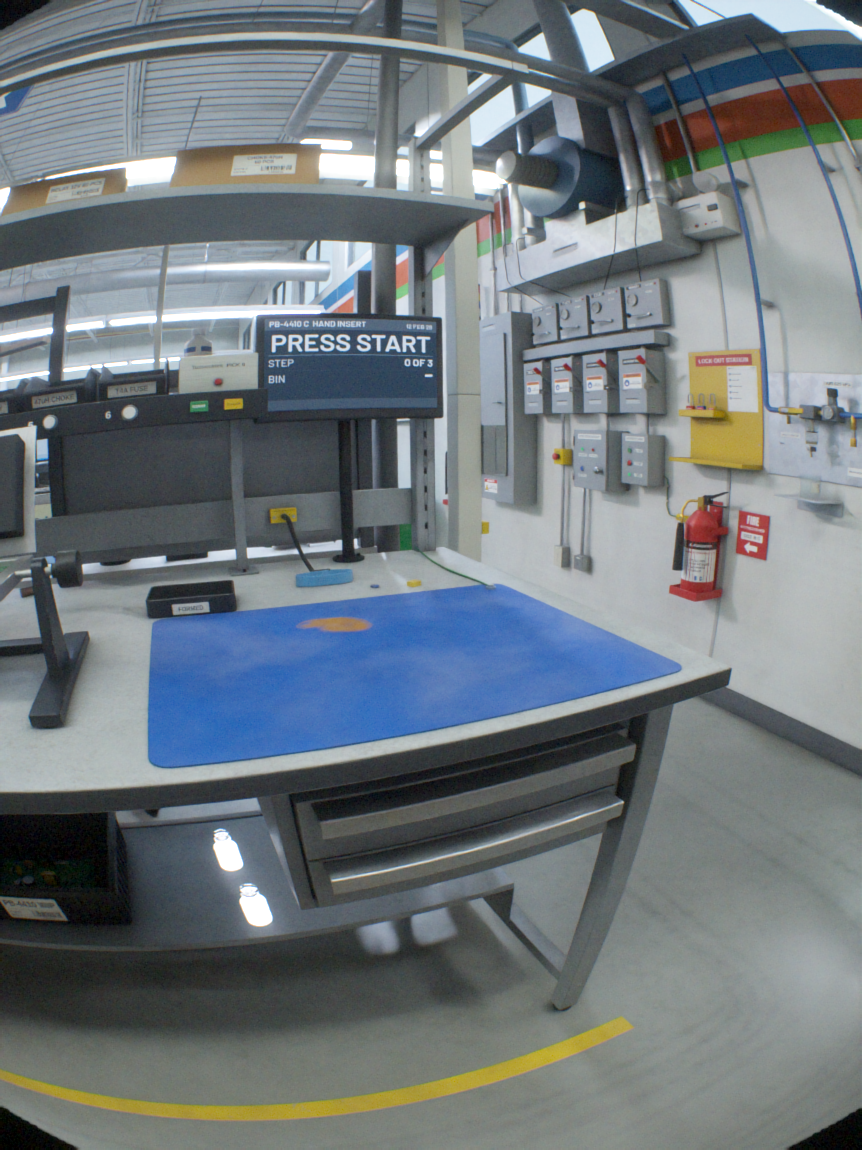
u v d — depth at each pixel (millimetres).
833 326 1488
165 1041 670
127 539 1028
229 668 623
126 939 732
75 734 453
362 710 532
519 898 1260
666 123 1747
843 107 877
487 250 3422
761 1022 661
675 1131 375
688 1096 489
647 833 1485
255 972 962
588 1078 624
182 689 564
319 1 2139
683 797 1644
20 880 796
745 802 1560
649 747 659
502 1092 611
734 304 1869
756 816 1474
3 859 851
